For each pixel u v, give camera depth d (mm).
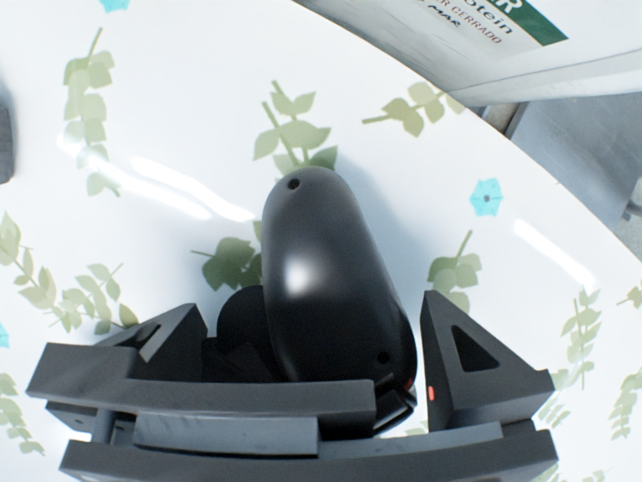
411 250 173
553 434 217
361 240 124
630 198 930
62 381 78
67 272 164
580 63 244
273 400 75
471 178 167
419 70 509
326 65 151
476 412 96
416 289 178
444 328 115
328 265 121
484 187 169
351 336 122
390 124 159
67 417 84
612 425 223
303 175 130
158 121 151
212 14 141
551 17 217
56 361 82
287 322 124
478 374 101
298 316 123
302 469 63
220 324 138
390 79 154
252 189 161
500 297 184
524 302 186
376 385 118
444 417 103
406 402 124
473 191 169
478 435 72
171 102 150
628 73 215
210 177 159
